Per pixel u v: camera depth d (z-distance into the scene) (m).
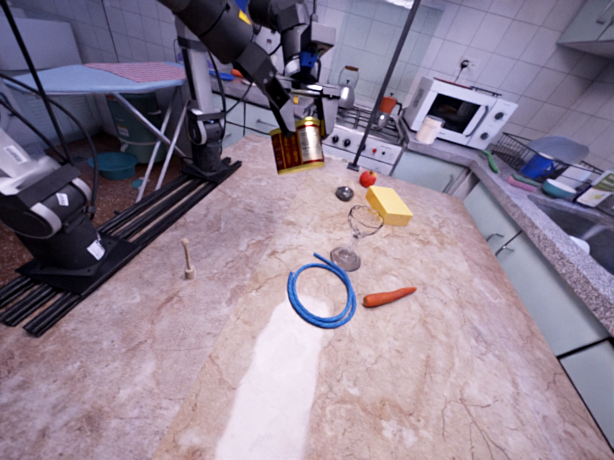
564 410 0.431
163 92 1.960
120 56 1.862
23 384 0.302
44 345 0.337
